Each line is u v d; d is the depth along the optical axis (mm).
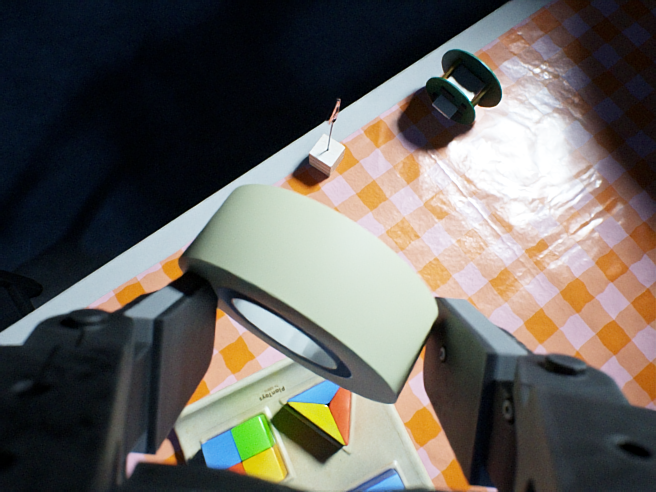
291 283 78
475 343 76
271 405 395
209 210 450
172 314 75
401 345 85
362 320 79
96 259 1238
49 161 1306
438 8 1486
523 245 448
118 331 61
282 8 1467
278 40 1435
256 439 363
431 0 1493
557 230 454
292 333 115
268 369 391
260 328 113
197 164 1318
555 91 496
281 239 81
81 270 1229
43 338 57
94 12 1440
